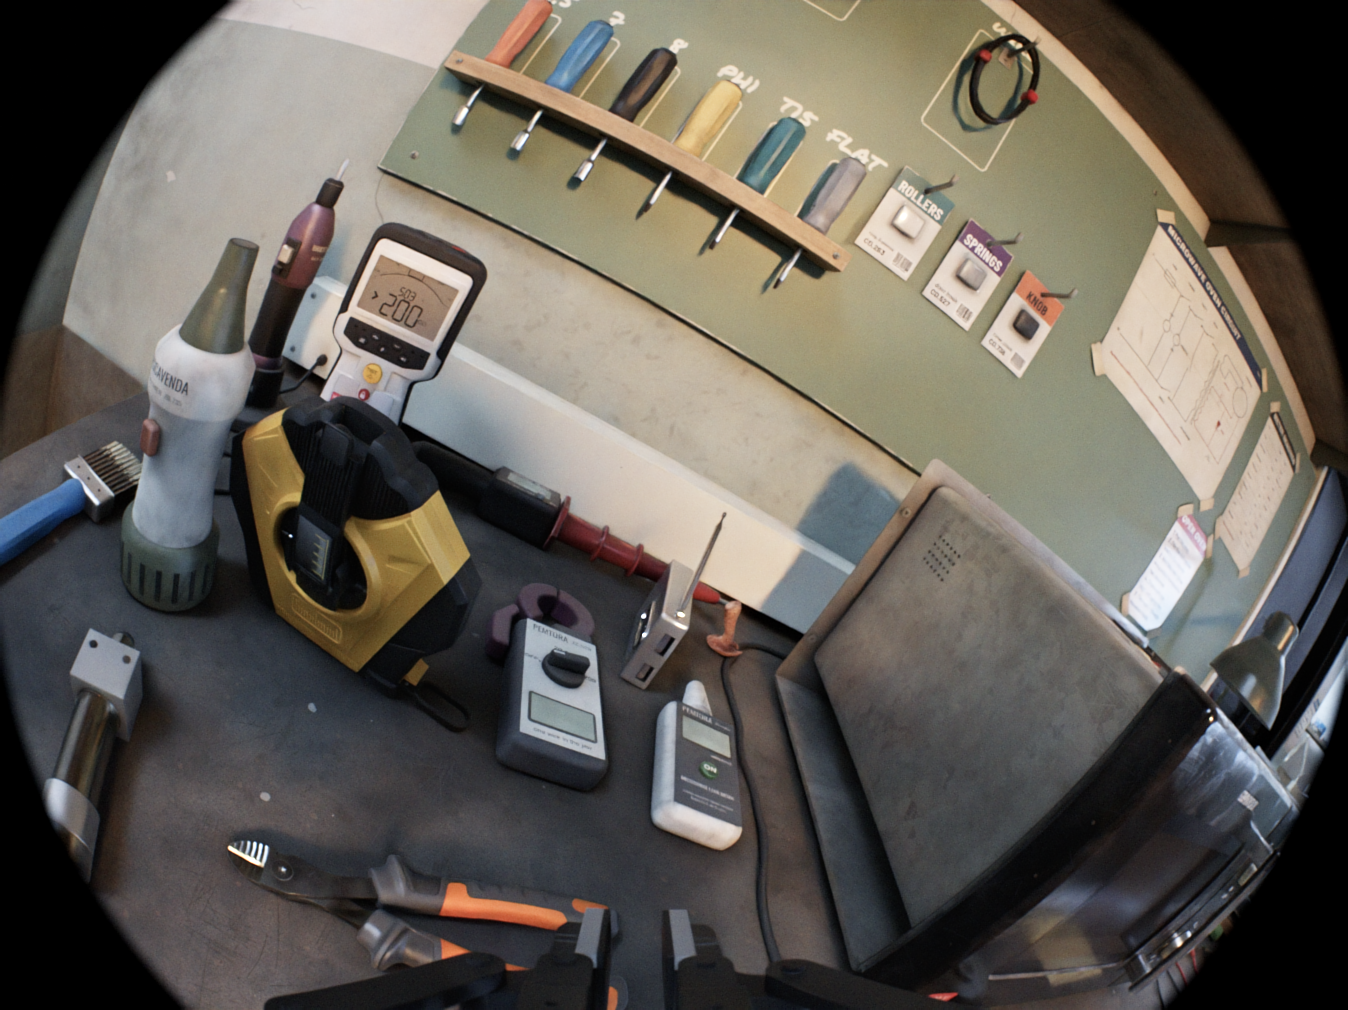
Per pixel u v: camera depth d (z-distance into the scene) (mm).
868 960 312
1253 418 722
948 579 481
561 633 460
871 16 516
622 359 696
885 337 679
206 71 475
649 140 534
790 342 679
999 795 323
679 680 559
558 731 367
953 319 668
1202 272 627
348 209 602
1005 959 265
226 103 508
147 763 196
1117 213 605
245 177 562
